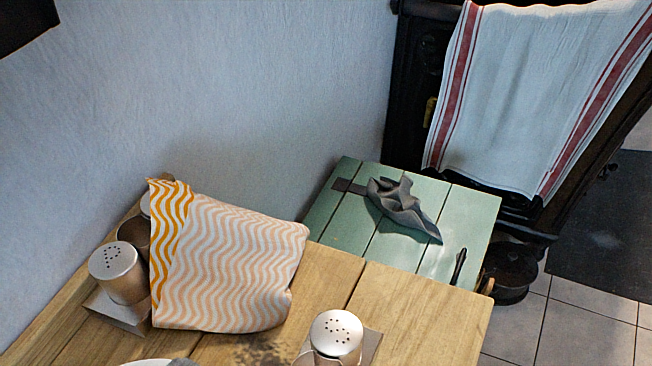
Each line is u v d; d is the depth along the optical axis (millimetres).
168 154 435
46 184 323
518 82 894
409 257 781
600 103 895
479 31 855
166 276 374
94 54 332
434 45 1000
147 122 394
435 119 1033
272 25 531
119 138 370
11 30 256
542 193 1104
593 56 829
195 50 421
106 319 384
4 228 307
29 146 306
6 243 311
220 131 505
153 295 368
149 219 369
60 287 366
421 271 765
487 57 893
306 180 818
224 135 516
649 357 1267
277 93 597
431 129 1056
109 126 357
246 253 393
